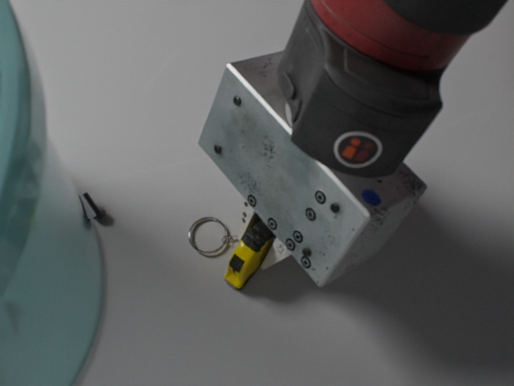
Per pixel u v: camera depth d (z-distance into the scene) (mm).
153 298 472
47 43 555
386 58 304
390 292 474
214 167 511
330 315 468
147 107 531
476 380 451
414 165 512
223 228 492
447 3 277
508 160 514
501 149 518
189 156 515
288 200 390
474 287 476
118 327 464
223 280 477
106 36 557
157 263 482
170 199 501
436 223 494
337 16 304
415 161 514
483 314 468
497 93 537
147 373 452
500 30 560
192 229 492
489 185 506
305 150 324
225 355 457
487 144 519
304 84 326
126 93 536
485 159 514
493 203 500
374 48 302
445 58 313
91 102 533
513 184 506
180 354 457
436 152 517
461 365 455
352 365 455
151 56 550
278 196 395
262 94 384
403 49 299
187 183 506
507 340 461
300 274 479
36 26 561
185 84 540
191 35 558
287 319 467
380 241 405
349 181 359
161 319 467
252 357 457
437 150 517
